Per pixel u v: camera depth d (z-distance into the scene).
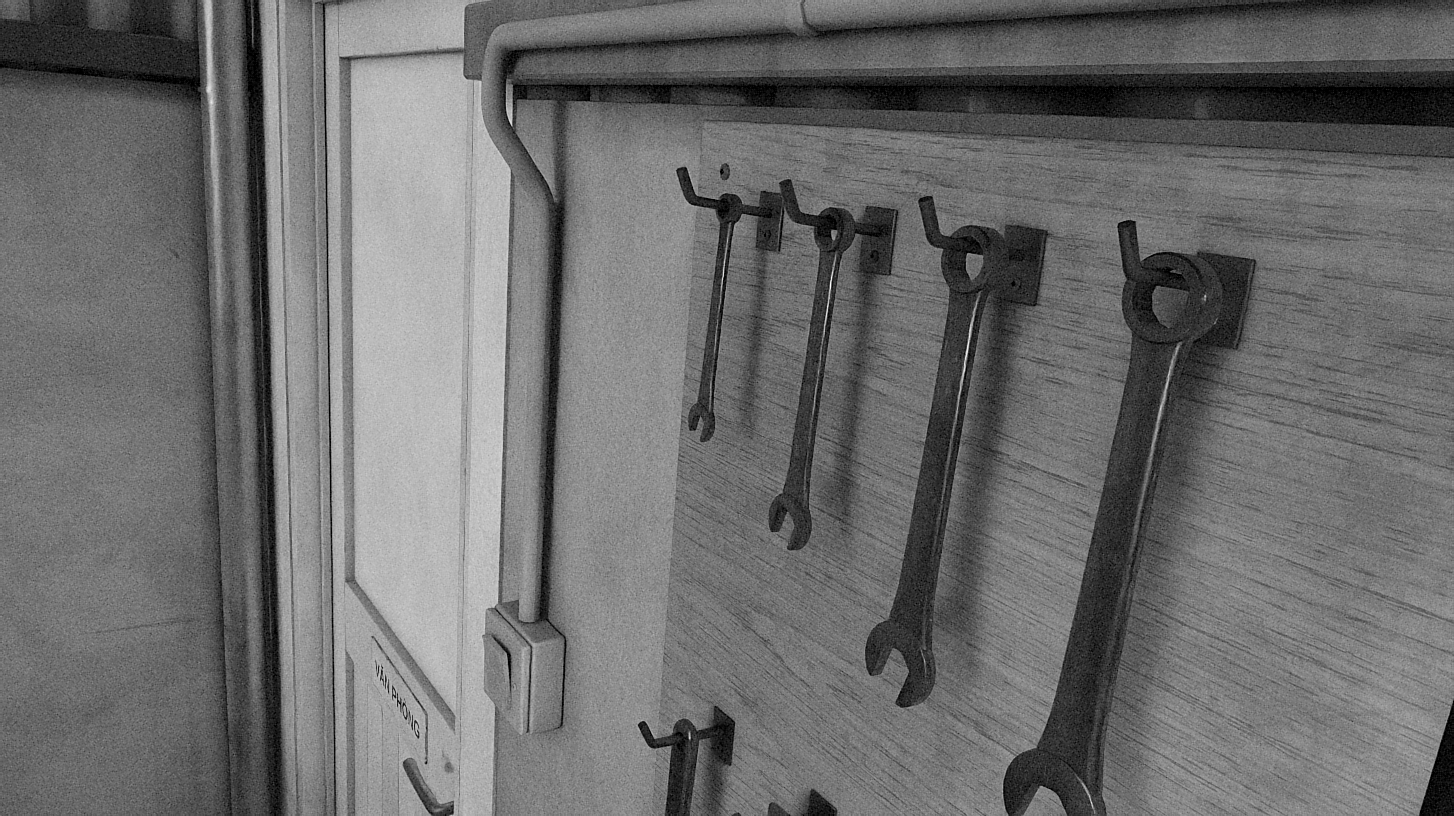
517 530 0.973
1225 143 0.385
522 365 0.935
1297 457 0.352
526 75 0.767
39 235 1.657
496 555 1.012
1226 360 0.370
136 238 1.735
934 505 0.443
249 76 1.725
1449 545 0.317
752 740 0.639
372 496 1.642
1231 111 0.391
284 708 1.976
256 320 1.875
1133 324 0.359
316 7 1.582
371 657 1.657
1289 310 0.351
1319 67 0.311
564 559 0.892
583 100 0.854
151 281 1.764
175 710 1.969
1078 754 0.386
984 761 0.481
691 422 0.597
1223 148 0.366
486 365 0.995
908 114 0.517
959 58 0.423
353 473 1.724
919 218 0.489
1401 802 0.334
